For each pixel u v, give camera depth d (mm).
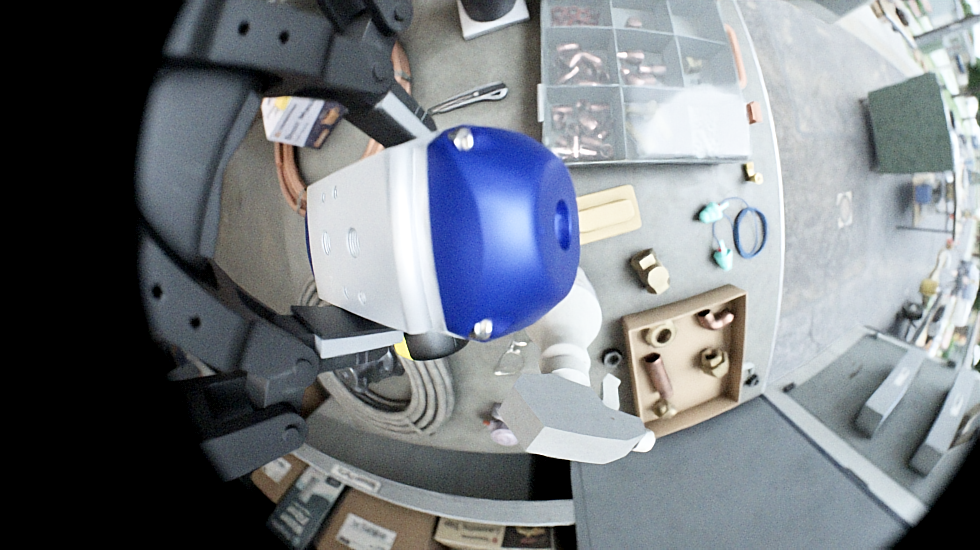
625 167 378
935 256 2011
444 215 51
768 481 213
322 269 61
